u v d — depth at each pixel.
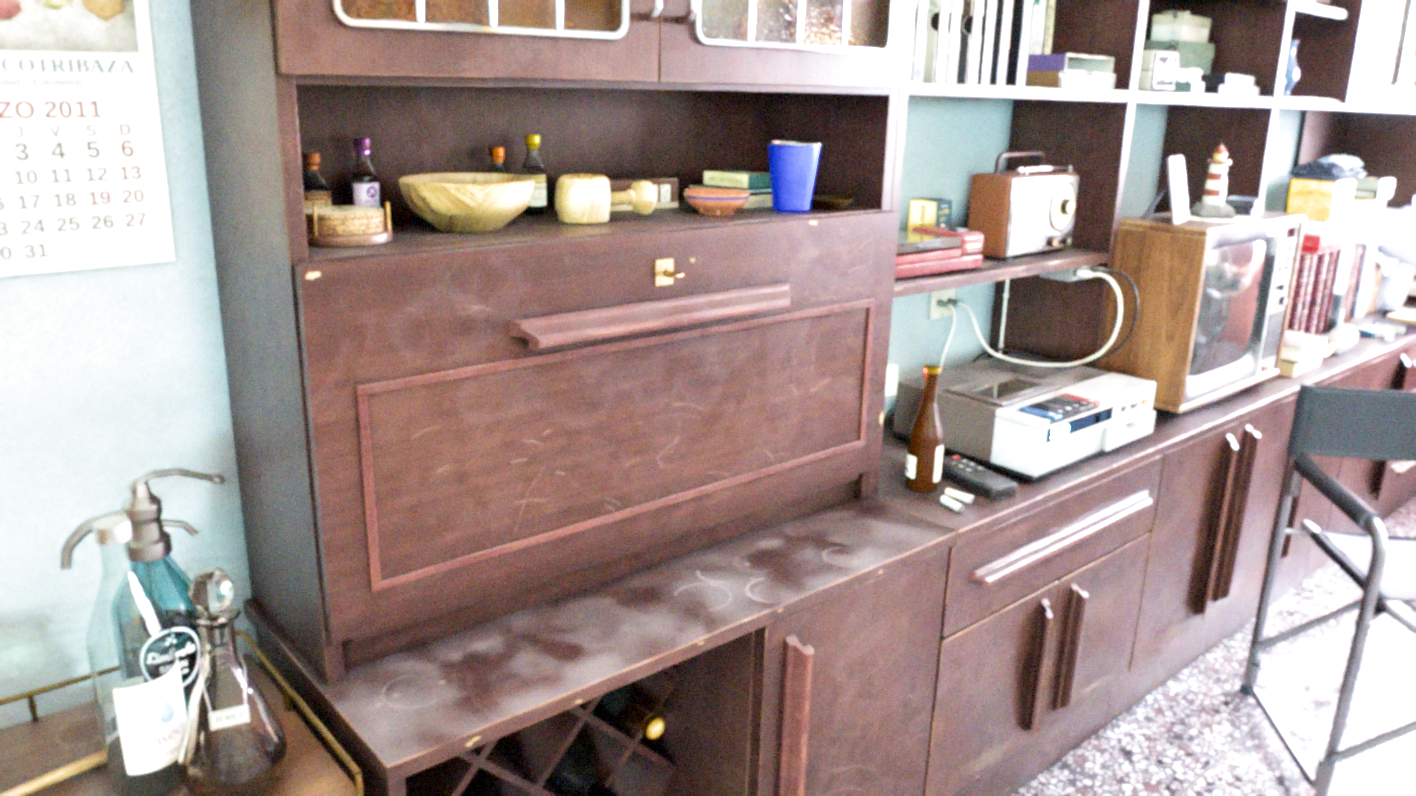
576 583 1.449
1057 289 2.284
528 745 1.522
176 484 1.318
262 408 1.227
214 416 1.330
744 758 1.516
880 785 1.731
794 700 1.493
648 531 1.464
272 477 1.243
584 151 1.579
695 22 1.308
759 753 1.497
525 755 1.514
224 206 1.213
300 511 1.181
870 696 1.647
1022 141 2.288
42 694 1.268
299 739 1.175
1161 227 2.191
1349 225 3.073
